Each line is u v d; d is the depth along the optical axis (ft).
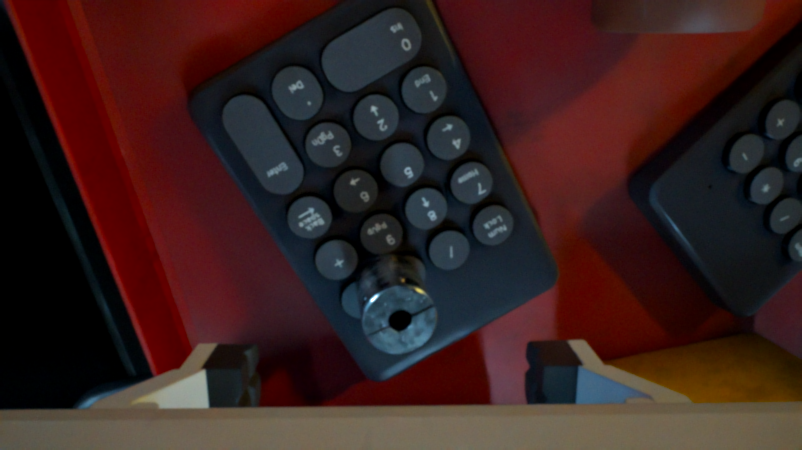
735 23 0.558
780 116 0.743
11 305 2.330
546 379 0.447
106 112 0.641
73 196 1.110
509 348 0.863
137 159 0.670
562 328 0.868
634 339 0.901
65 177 1.094
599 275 0.845
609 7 0.601
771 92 0.742
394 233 0.697
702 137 0.748
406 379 0.850
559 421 0.314
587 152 0.771
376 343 0.626
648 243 0.841
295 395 0.825
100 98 0.634
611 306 0.870
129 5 0.613
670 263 0.861
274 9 0.640
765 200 0.781
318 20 0.625
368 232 0.692
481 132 0.686
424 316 0.624
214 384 0.444
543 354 0.464
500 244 0.735
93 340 2.447
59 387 2.495
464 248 0.717
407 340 0.630
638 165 0.792
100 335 2.444
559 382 0.448
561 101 0.739
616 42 0.724
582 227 0.811
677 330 0.910
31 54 0.504
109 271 1.200
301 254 0.699
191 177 0.689
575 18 0.704
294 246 0.694
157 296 0.688
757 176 0.765
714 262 0.809
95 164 0.589
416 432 0.305
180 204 0.698
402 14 0.621
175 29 0.629
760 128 0.753
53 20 0.565
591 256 0.831
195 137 0.673
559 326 0.865
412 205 0.689
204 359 0.456
